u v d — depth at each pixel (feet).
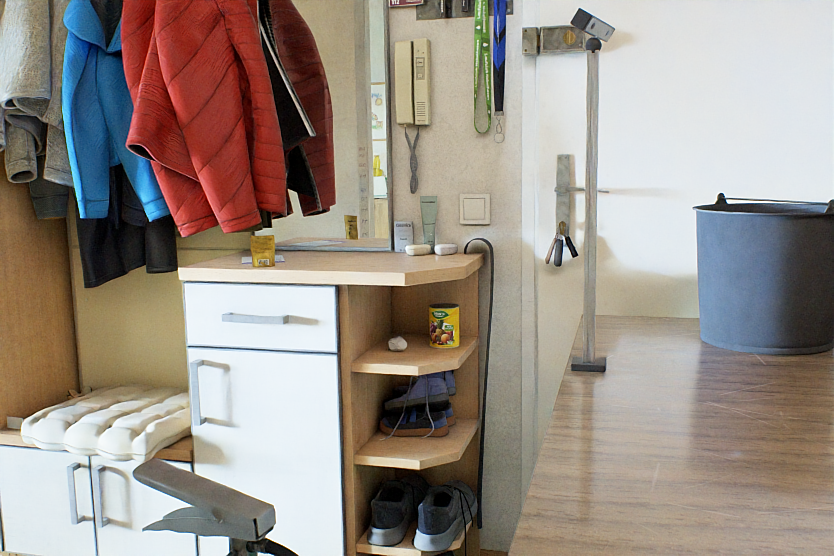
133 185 6.836
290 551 3.224
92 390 8.260
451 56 6.889
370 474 6.846
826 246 4.913
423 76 6.860
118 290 8.005
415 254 6.932
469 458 7.314
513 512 7.351
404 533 6.607
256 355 6.435
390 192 7.124
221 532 3.272
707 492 3.058
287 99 7.192
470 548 7.441
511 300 7.067
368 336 6.711
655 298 6.685
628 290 6.731
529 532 2.762
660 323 6.015
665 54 6.388
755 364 4.841
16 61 6.710
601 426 3.804
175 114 6.558
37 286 7.743
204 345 6.541
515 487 7.311
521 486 7.282
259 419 6.514
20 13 6.795
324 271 6.144
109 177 7.507
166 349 7.963
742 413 3.956
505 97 6.823
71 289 8.207
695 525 2.793
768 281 4.963
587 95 4.579
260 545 3.249
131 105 6.884
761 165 6.327
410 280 6.016
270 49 7.161
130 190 7.231
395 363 6.274
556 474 3.251
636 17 6.403
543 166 6.761
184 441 6.923
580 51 6.463
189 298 6.516
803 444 3.532
